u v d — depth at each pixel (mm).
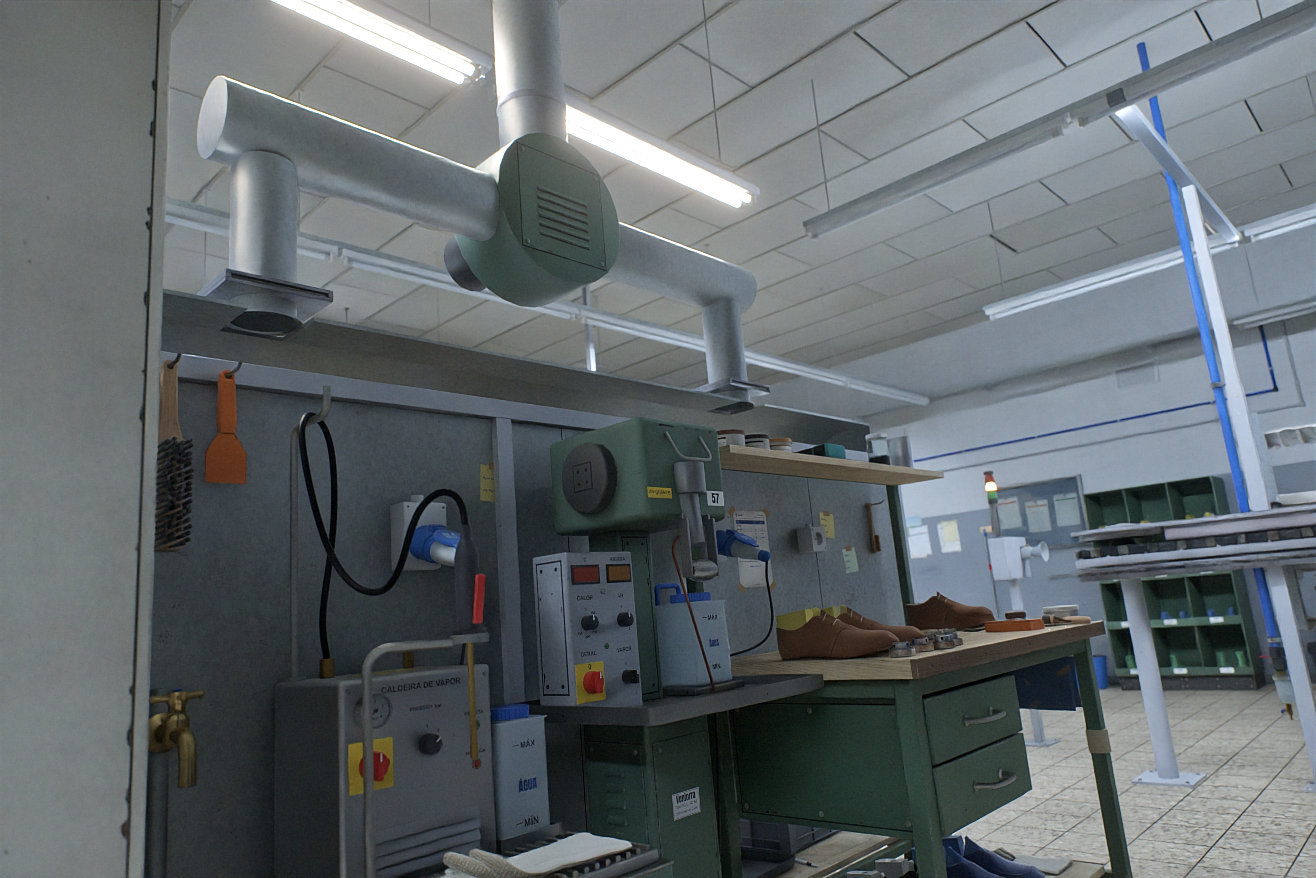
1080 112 3522
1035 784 4221
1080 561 4287
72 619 818
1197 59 3241
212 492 1396
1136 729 5465
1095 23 4263
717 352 2641
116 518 861
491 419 1829
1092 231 6828
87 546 838
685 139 4989
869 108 4831
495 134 4769
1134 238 7046
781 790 1913
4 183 849
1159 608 7497
